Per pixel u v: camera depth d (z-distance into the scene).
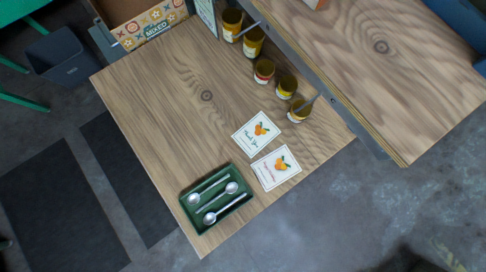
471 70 0.296
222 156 0.623
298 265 1.318
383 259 1.326
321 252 1.335
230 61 0.698
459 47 0.304
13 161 1.471
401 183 1.435
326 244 1.346
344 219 1.381
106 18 0.843
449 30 0.311
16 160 1.473
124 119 0.651
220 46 0.711
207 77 0.684
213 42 0.715
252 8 0.358
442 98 0.286
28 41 1.699
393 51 0.303
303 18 0.316
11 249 1.340
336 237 1.356
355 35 0.309
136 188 1.422
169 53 0.705
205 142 0.633
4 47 1.686
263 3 0.323
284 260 1.325
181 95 0.669
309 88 0.675
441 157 1.477
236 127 0.644
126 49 0.771
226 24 0.626
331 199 1.411
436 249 1.339
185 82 0.680
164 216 1.381
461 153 1.484
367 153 1.484
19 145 1.498
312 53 0.302
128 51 0.784
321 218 1.383
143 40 0.784
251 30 0.615
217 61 0.698
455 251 1.336
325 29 0.312
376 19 0.316
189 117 0.652
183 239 1.353
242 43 0.714
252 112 0.656
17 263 1.321
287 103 0.663
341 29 0.312
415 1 0.323
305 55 0.306
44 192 1.416
